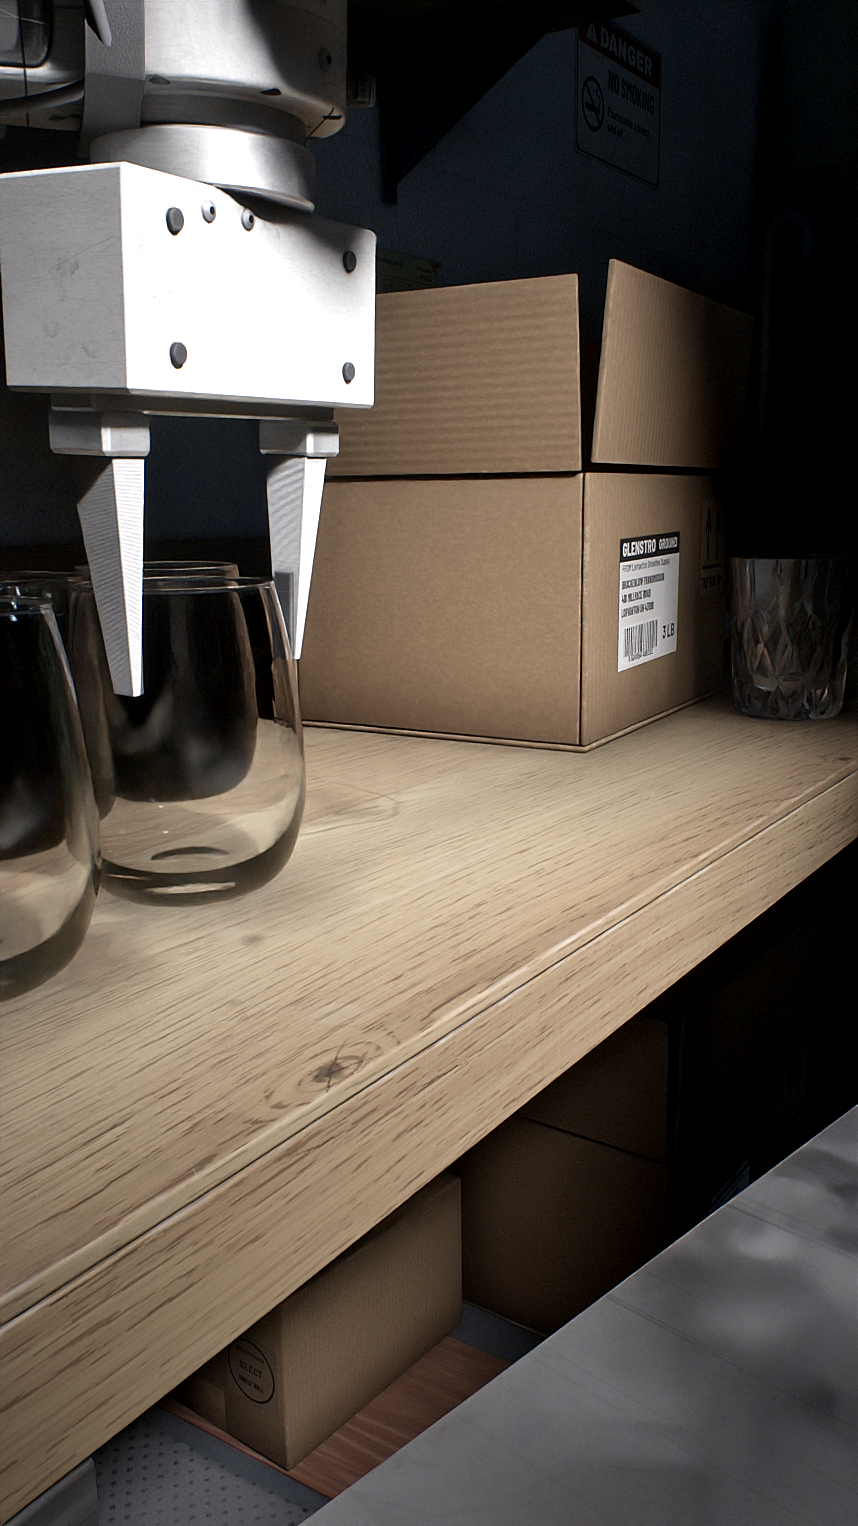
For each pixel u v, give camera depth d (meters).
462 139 1.611
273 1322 1.054
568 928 0.410
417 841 0.516
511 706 0.705
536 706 0.698
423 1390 1.176
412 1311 1.196
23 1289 0.228
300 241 0.398
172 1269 0.260
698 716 0.803
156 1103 0.295
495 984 0.364
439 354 0.677
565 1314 1.231
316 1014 0.344
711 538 0.844
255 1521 0.996
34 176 0.344
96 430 0.356
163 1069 0.312
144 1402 0.258
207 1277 0.270
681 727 0.765
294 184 0.376
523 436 0.666
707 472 0.878
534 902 0.437
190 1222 0.264
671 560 0.779
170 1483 1.037
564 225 1.850
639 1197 1.156
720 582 0.871
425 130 1.448
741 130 2.364
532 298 0.644
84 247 0.341
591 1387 0.181
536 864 0.482
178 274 0.352
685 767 0.652
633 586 0.727
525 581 0.687
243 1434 1.108
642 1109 1.131
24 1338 0.229
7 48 0.340
